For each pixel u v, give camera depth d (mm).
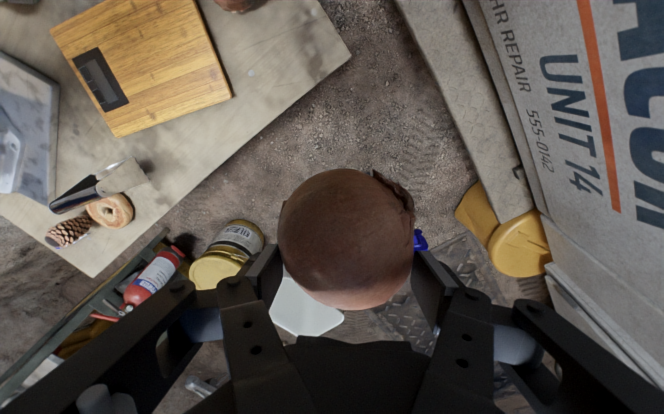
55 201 341
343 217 99
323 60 336
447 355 52
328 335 1998
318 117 1142
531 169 656
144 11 297
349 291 102
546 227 741
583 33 297
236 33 324
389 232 101
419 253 120
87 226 470
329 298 107
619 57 274
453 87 694
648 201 342
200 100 351
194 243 1567
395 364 57
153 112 362
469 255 1503
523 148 635
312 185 114
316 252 99
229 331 58
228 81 355
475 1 473
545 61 384
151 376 64
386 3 909
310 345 63
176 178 440
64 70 354
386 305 1769
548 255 980
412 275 128
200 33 308
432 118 1116
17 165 415
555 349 62
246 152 1243
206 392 1567
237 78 353
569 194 530
